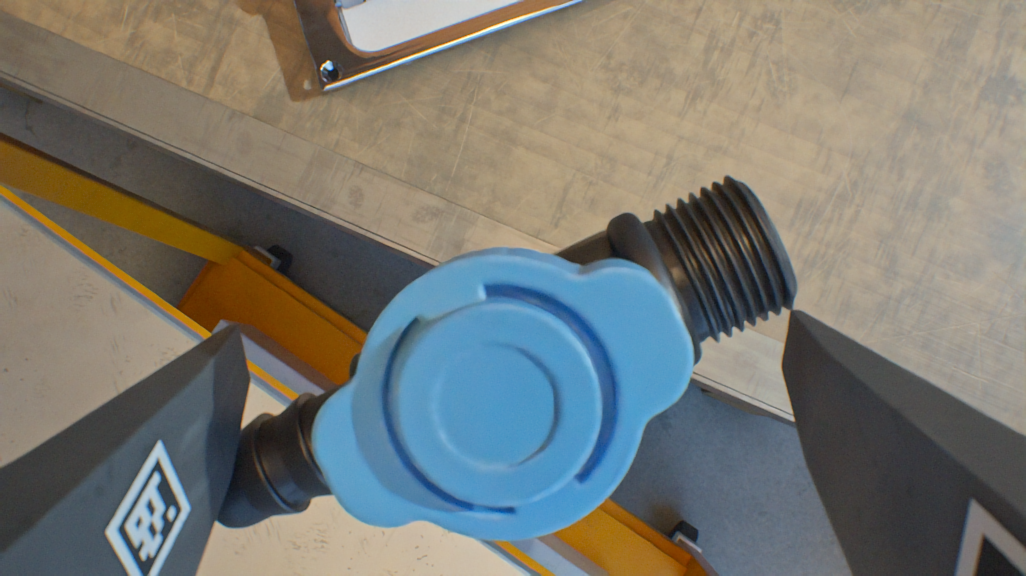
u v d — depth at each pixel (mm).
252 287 1069
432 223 419
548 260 103
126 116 435
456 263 99
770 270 113
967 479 84
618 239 117
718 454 1226
